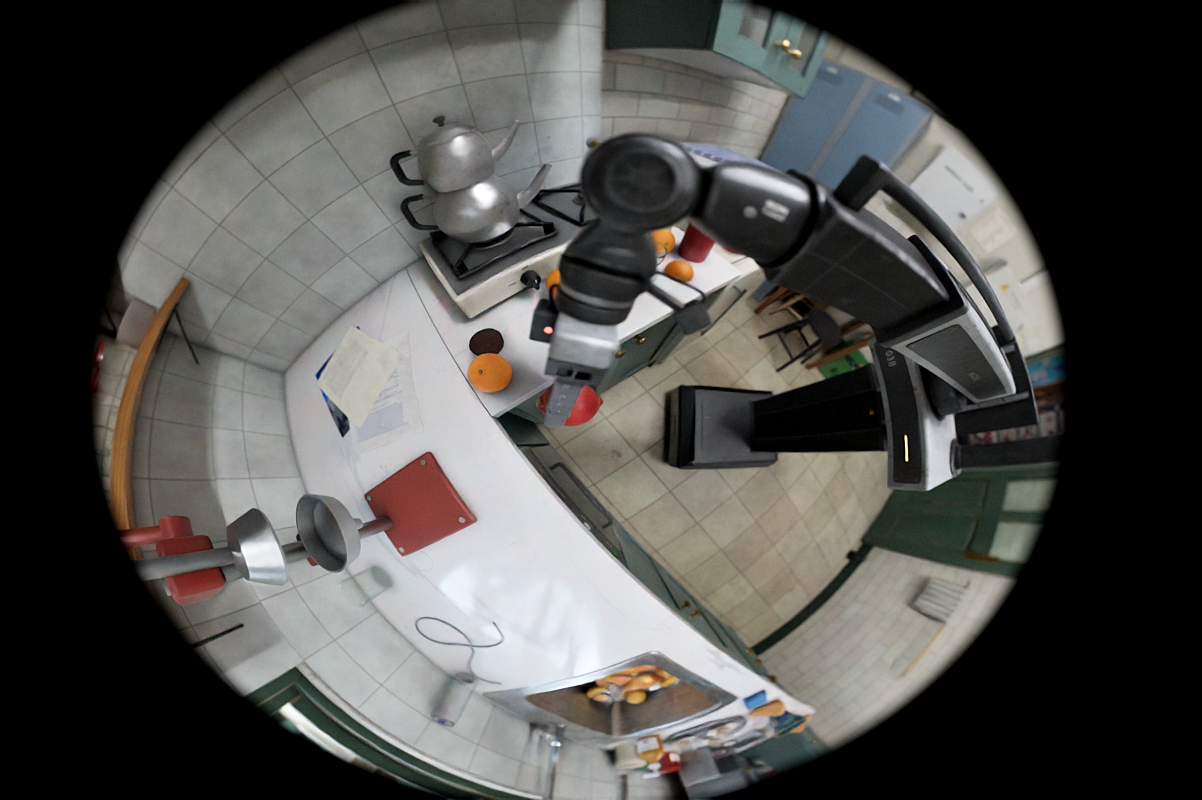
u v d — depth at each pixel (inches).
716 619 28.80
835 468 44.18
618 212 3.90
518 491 14.27
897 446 7.94
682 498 45.60
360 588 11.35
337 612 7.42
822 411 22.67
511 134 7.48
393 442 15.32
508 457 14.90
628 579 12.27
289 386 17.35
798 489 43.82
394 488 13.74
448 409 15.91
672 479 46.89
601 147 2.83
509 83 6.32
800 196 2.47
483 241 15.62
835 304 4.45
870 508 38.65
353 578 11.64
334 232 11.60
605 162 2.98
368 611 9.84
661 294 6.16
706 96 10.15
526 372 16.46
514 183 18.22
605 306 6.12
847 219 2.07
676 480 46.79
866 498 39.95
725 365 53.54
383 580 11.88
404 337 17.83
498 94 7.20
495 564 12.78
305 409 16.41
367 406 16.13
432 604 11.47
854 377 17.72
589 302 6.05
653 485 46.74
